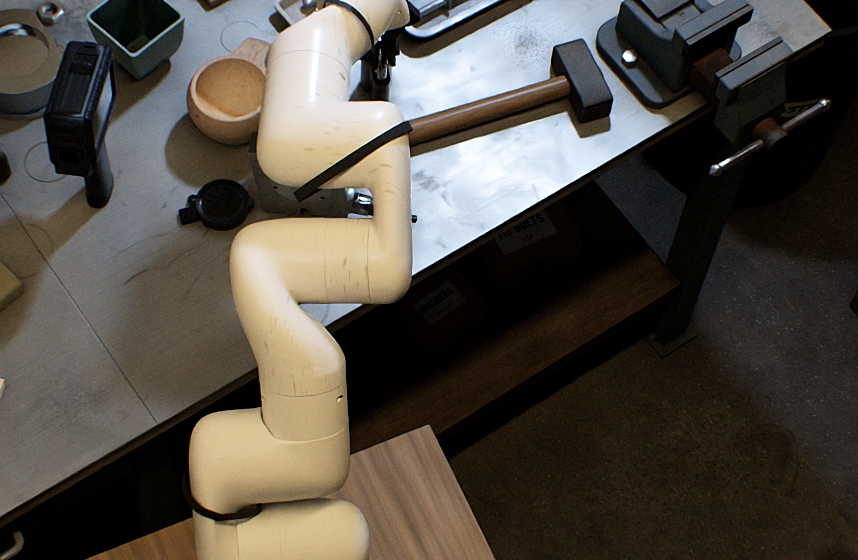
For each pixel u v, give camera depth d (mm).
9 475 2043
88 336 2127
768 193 3268
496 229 2238
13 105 2239
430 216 2225
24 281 2157
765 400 3131
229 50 2324
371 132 1759
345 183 1786
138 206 2212
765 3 2400
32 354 2113
